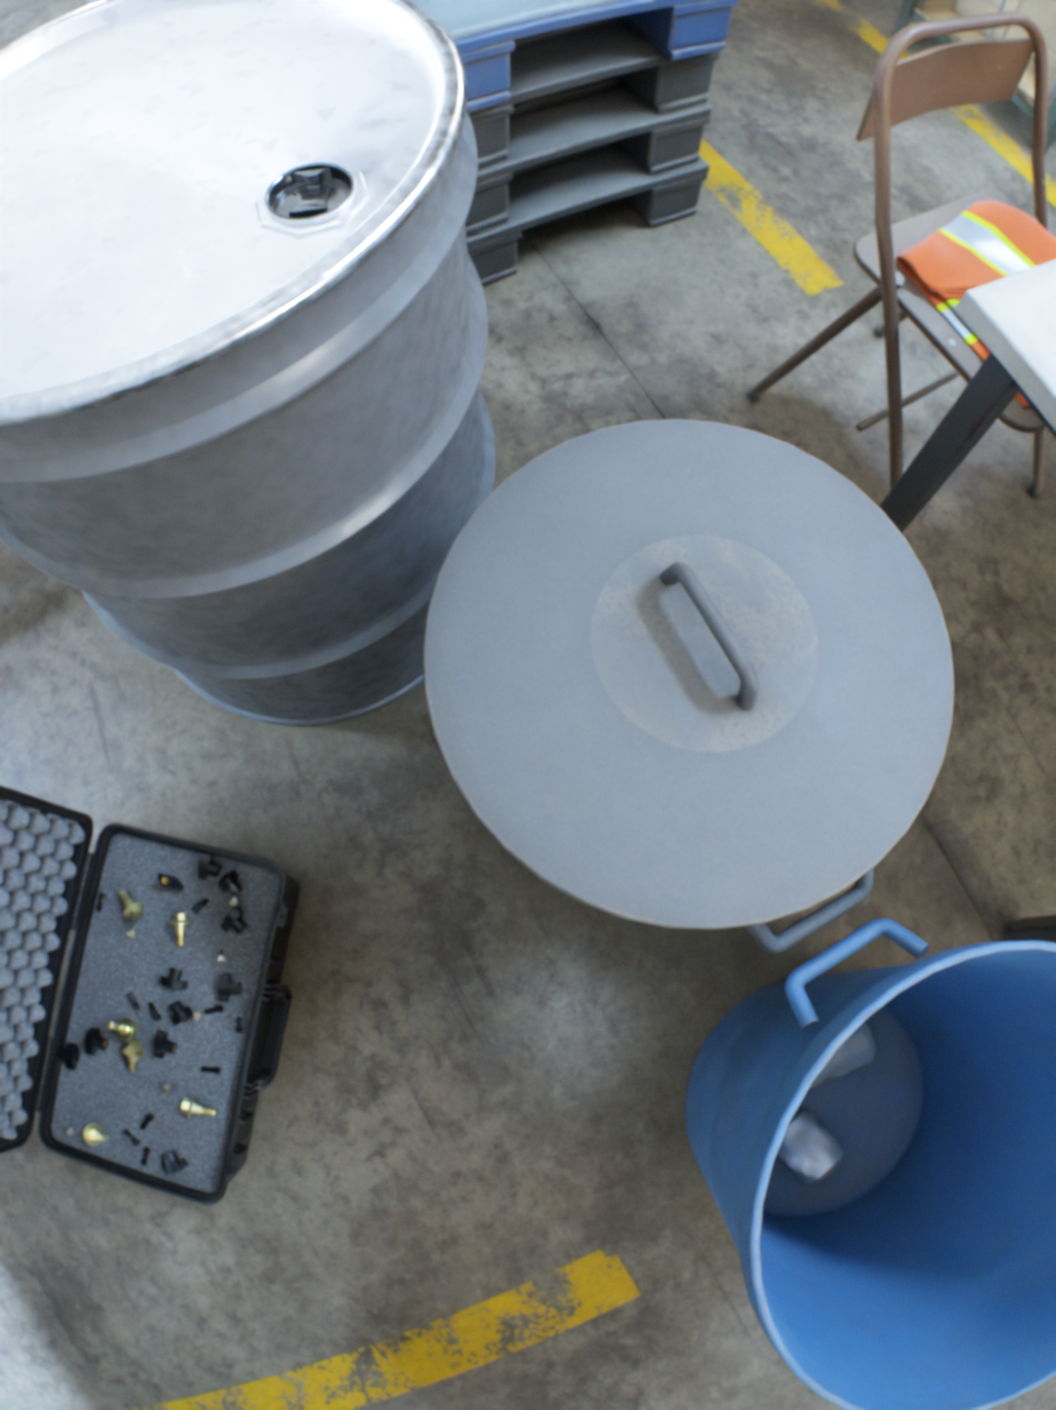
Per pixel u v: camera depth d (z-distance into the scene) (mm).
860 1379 572
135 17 722
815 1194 1061
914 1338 656
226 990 1052
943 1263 787
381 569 954
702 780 678
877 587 740
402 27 669
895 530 771
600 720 696
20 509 672
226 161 616
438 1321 1016
